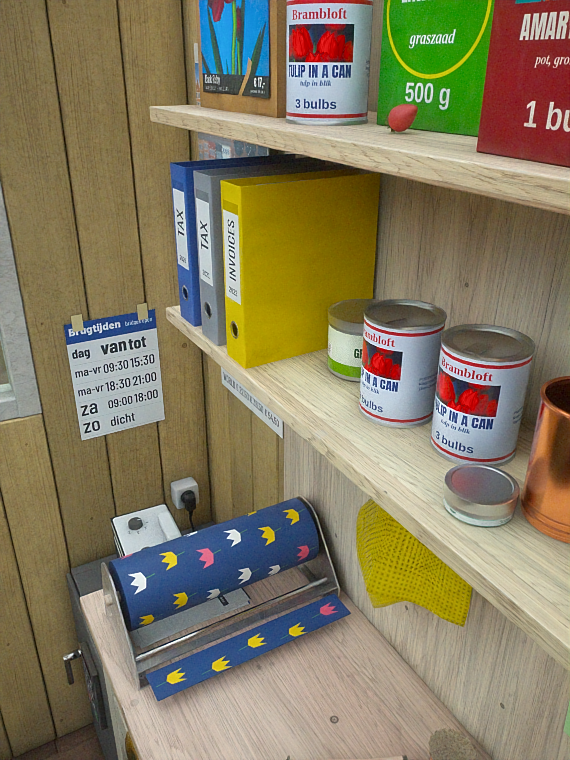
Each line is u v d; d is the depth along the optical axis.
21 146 1.269
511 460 0.654
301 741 0.941
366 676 1.040
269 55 0.732
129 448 1.650
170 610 1.056
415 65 0.606
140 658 1.039
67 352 1.474
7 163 1.268
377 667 1.056
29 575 1.648
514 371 0.601
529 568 0.517
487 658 0.881
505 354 0.609
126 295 1.491
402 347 0.671
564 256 0.640
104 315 1.483
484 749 0.931
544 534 0.554
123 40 1.287
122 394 1.581
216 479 1.773
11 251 1.334
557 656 0.458
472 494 0.562
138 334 1.541
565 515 0.532
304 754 0.923
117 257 1.447
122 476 1.672
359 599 1.161
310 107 0.656
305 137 0.594
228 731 0.955
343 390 0.793
